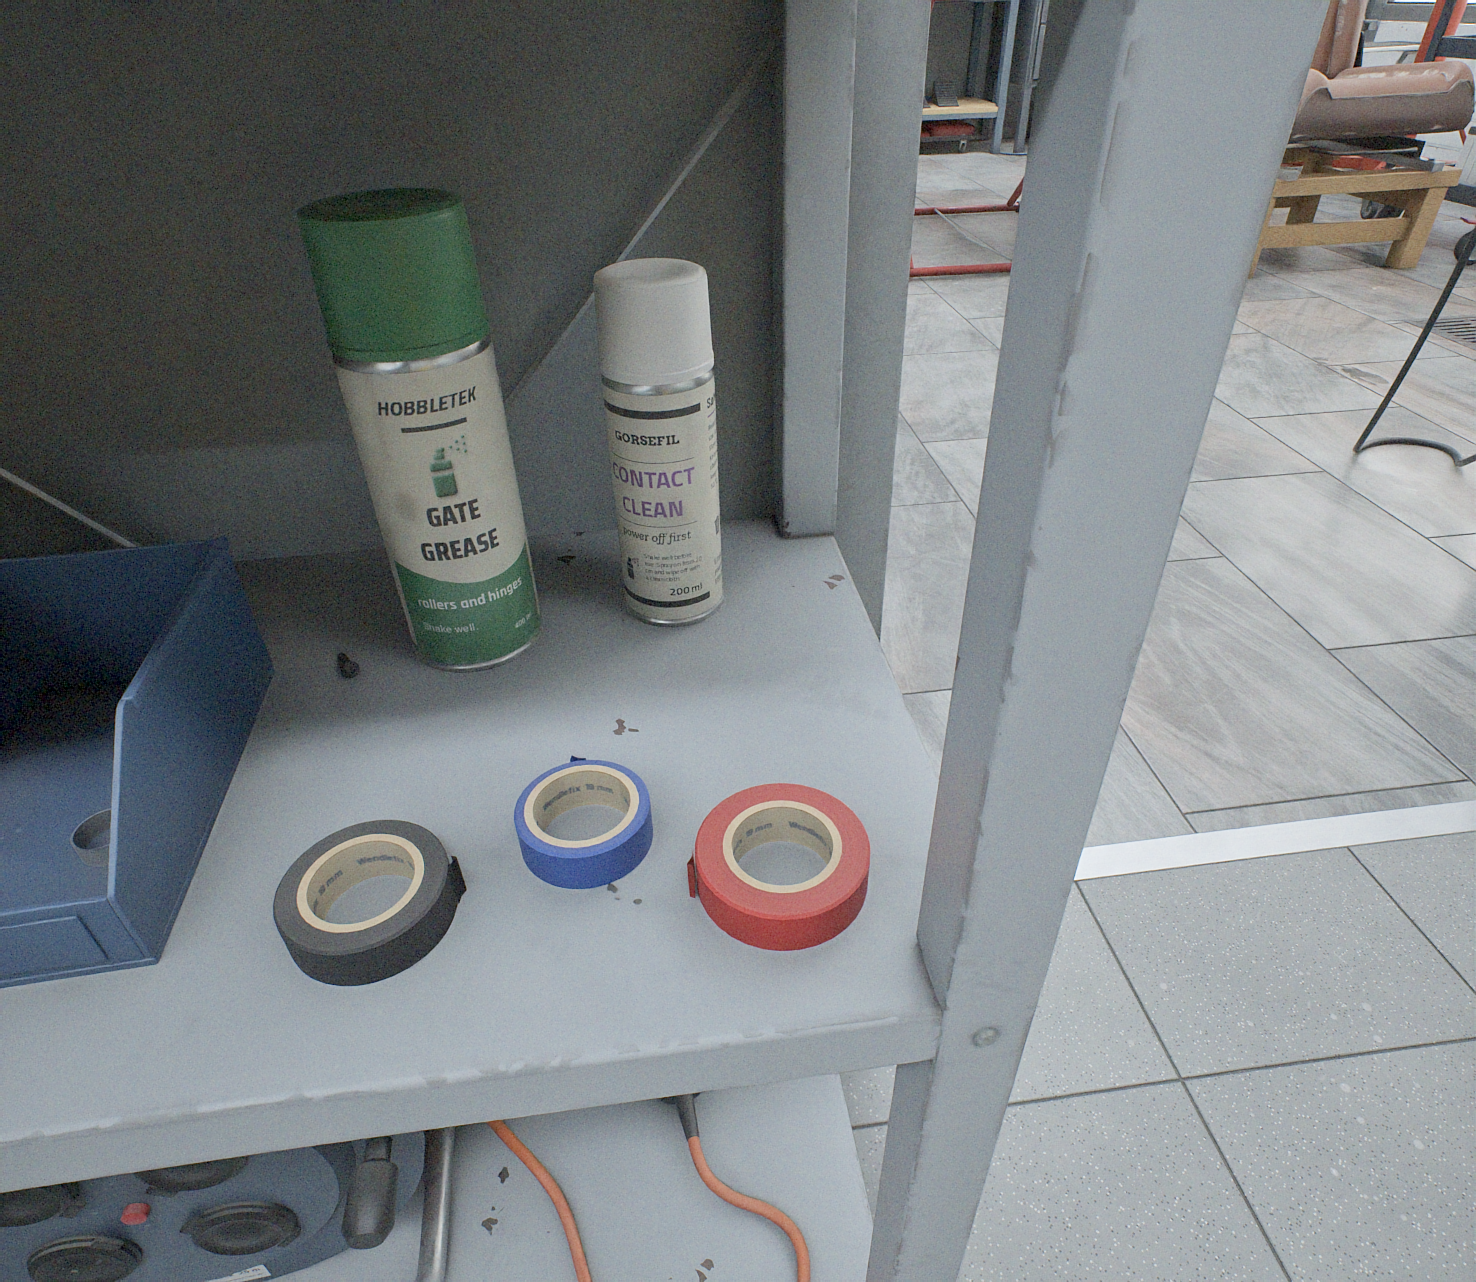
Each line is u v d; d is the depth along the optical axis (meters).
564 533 0.547
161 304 0.462
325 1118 0.279
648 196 0.463
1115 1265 0.661
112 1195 0.474
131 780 0.307
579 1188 0.646
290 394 0.496
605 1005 0.295
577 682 0.431
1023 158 4.547
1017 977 0.282
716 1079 0.295
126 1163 0.279
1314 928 0.887
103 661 0.422
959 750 0.249
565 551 0.530
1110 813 1.014
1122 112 0.143
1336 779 1.048
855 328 0.507
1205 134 0.147
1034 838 0.244
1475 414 1.874
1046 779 0.231
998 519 0.206
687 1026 0.288
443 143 0.437
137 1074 0.279
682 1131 0.677
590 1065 0.281
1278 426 1.849
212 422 0.499
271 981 0.304
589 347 0.503
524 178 0.451
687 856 0.344
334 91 0.420
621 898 0.329
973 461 1.747
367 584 0.506
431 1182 0.636
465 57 0.419
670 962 0.307
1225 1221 0.683
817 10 0.387
